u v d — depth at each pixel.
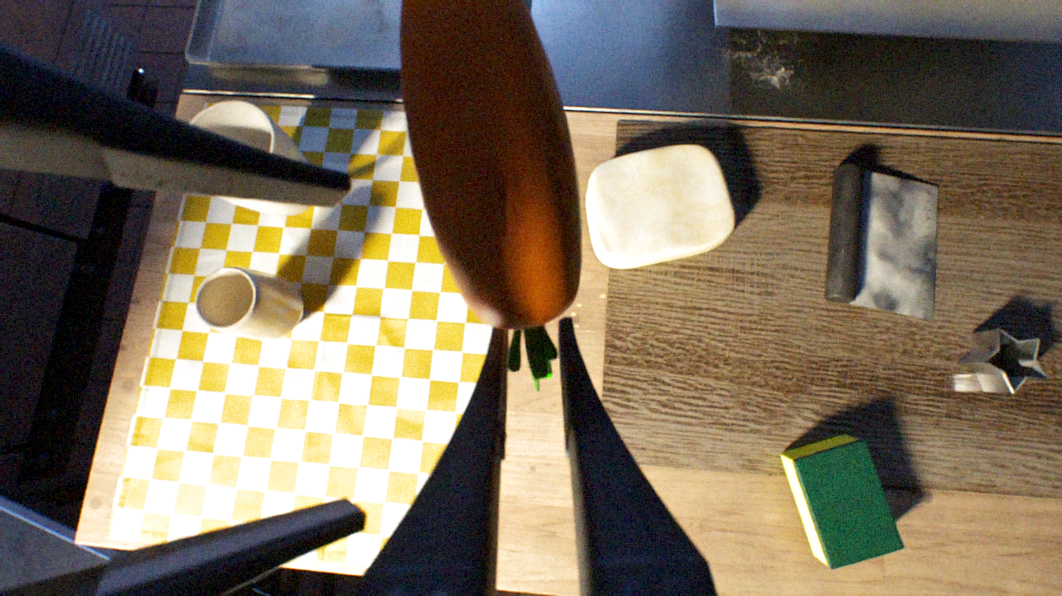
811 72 0.501
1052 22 0.389
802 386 0.440
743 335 0.451
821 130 0.489
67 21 1.252
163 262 0.490
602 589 0.080
